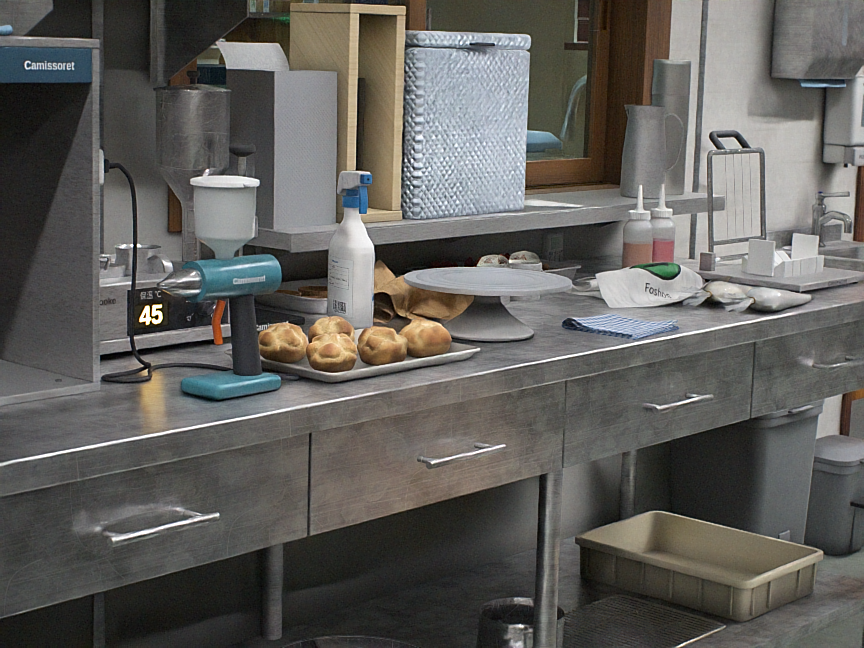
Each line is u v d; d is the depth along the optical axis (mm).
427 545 3700
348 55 3051
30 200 2405
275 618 3289
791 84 4561
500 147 3358
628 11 4069
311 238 2973
